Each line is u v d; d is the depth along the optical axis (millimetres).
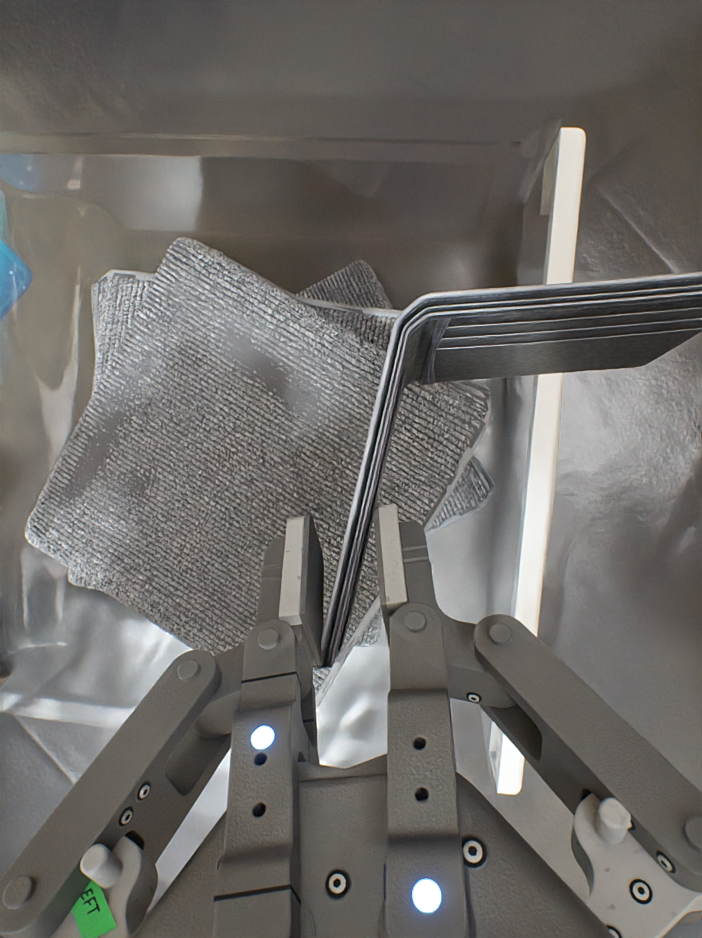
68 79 467
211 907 100
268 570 163
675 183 431
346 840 105
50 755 512
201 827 504
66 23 464
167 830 129
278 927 89
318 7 445
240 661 142
